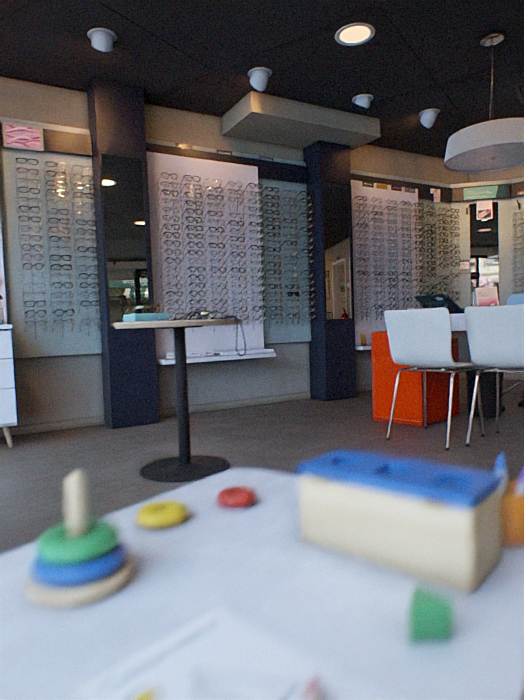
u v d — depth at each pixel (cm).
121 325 236.1
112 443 324.6
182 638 44.1
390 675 38.6
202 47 323.1
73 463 279.2
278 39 317.0
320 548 60.7
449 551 50.2
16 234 354.3
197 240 414.9
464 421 354.1
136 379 377.9
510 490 64.5
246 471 93.5
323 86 382.6
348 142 460.5
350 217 472.0
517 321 261.9
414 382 341.7
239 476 90.6
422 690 37.0
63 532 54.1
